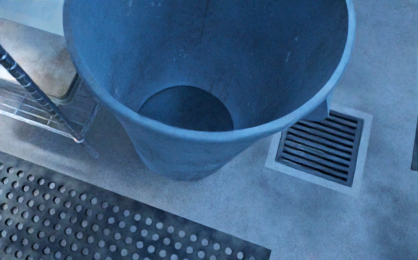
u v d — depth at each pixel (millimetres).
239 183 937
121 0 579
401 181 938
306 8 514
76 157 963
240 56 762
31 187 925
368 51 1073
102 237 882
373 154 963
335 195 926
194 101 1012
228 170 949
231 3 649
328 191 929
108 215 900
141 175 946
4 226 892
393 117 999
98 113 1007
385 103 1014
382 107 1010
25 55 786
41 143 977
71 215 900
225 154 535
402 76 1043
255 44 687
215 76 917
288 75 595
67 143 977
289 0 544
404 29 1099
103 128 991
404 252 878
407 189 930
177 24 730
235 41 740
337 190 930
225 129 982
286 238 890
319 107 473
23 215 912
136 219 907
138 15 651
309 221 904
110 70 654
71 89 745
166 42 790
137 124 375
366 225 900
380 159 958
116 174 947
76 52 401
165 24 725
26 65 778
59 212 903
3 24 815
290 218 906
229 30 721
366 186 933
